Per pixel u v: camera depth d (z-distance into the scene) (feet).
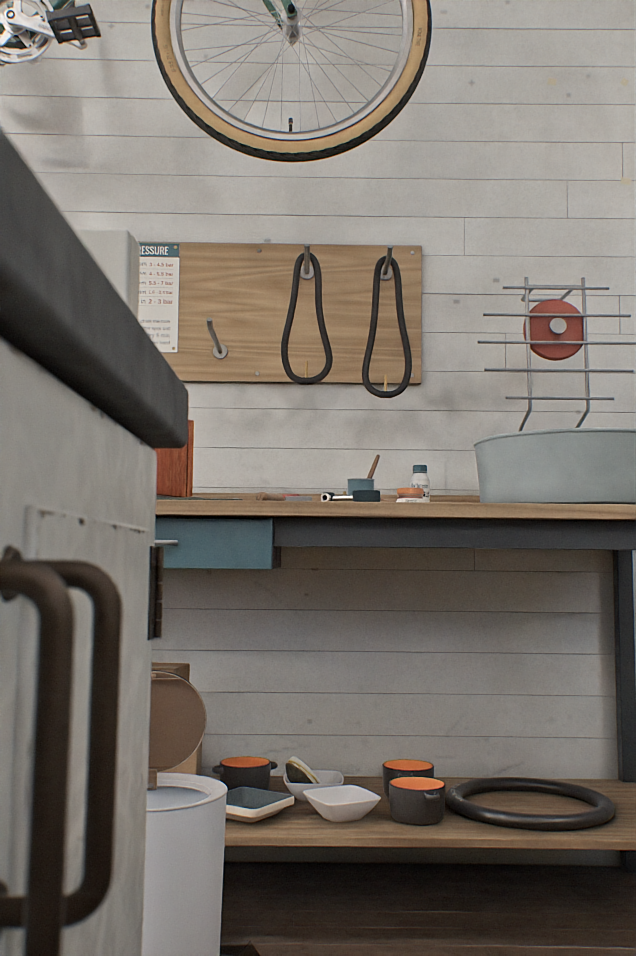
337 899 6.936
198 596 7.998
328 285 8.201
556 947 6.135
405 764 7.257
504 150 8.396
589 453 6.151
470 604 8.019
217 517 6.343
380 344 8.158
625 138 8.419
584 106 8.442
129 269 2.009
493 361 8.218
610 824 6.432
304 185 8.345
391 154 8.381
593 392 8.202
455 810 6.621
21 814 1.066
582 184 8.375
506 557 8.059
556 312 7.511
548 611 8.022
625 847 6.060
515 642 7.994
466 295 8.272
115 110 8.388
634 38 8.504
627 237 8.335
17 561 0.828
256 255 8.218
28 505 1.098
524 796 7.165
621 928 6.477
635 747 7.723
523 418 7.515
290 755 7.886
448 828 6.269
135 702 1.738
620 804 6.976
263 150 7.119
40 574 0.823
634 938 6.309
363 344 8.156
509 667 7.972
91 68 8.420
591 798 6.886
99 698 1.013
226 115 7.157
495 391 8.193
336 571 8.031
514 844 6.053
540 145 8.404
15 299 0.950
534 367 8.217
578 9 8.523
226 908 6.738
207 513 6.030
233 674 7.940
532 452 6.299
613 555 7.966
